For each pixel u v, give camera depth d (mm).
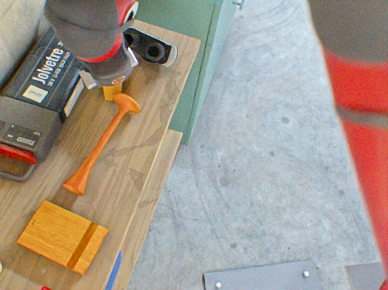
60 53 728
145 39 755
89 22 439
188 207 1583
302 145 1792
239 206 1612
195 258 1489
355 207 1673
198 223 1556
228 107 1845
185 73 811
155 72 803
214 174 1668
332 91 193
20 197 645
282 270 1494
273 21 2161
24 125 649
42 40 738
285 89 1939
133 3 505
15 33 724
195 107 1350
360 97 169
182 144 1628
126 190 673
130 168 693
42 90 684
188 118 1426
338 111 191
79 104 744
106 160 695
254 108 1861
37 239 599
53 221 615
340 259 1555
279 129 1820
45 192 654
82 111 738
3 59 713
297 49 2080
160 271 1450
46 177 667
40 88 686
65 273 597
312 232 1595
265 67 1993
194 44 852
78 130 717
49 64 713
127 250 1068
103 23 449
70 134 711
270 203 1635
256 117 1837
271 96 1907
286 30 2140
